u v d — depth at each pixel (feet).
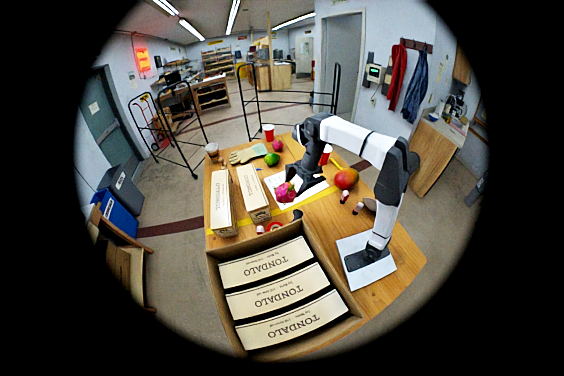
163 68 10.933
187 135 9.364
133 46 5.160
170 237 3.806
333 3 4.800
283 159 2.969
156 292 2.104
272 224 1.856
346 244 1.556
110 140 4.500
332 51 7.465
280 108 11.706
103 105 3.836
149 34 6.577
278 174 2.653
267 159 2.672
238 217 2.007
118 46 3.637
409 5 1.950
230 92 17.247
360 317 0.606
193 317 1.858
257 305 0.856
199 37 15.253
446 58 2.629
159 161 7.202
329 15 5.478
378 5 2.985
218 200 1.833
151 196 5.157
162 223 4.190
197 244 3.774
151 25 5.219
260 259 1.246
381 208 0.934
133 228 3.503
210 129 9.716
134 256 2.423
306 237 1.464
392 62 3.687
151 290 2.086
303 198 2.228
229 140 8.418
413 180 4.701
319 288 0.965
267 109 11.689
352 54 7.833
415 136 4.298
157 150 8.170
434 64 2.530
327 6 5.262
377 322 1.562
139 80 6.781
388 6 2.666
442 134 3.101
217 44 20.955
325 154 2.566
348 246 1.530
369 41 4.351
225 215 1.658
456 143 2.587
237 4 6.775
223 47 20.928
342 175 2.156
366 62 4.973
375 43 4.142
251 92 16.200
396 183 0.718
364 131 0.952
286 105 12.177
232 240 1.721
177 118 11.561
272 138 3.428
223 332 1.688
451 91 4.653
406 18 2.381
